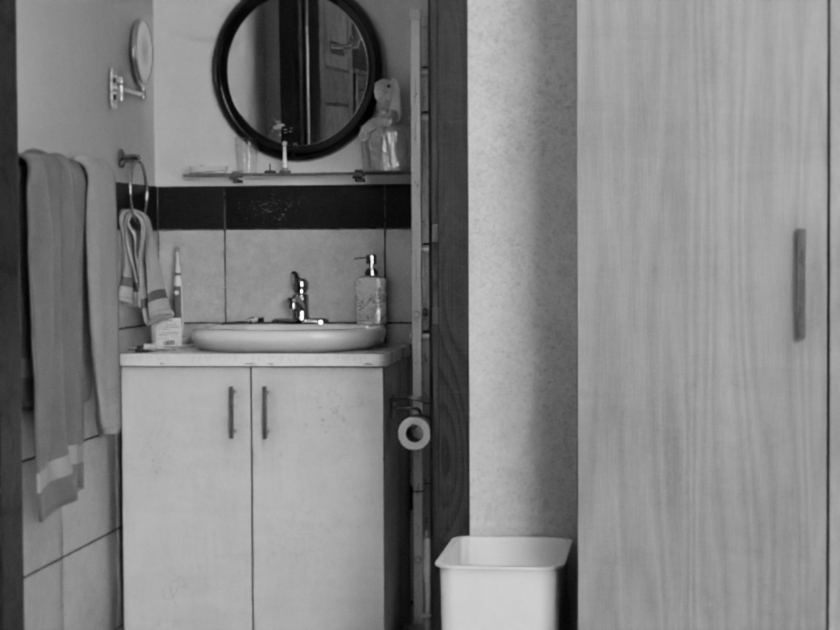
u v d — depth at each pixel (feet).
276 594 15.669
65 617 14.634
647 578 9.619
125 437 15.778
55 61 14.493
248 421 15.645
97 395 14.231
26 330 13.316
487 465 11.661
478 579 10.535
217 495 15.700
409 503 17.068
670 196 9.535
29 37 13.899
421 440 15.550
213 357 15.608
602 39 9.549
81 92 15.140
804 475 9.504
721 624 9.582
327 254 17.123
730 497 9.553
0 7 11.610
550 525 11.627
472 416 11.661
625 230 9.569
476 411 11.657
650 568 9.615
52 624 14.318
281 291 17.188
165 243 17.303
